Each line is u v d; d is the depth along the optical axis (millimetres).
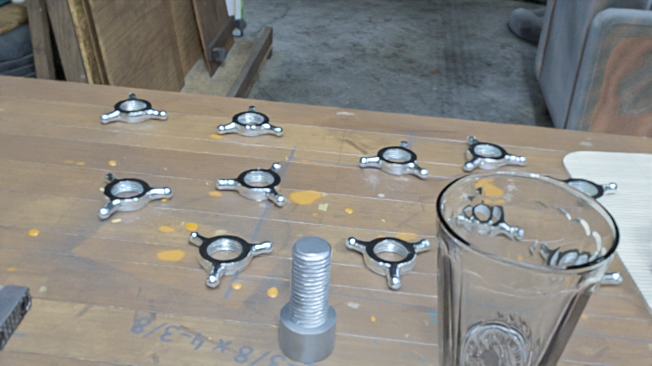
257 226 501
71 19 2005
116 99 667
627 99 2049
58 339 397
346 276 459
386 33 3613
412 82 3082
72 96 668
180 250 473
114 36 2132
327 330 385
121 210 507
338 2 4023
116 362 385
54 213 502
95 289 435
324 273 372
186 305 427
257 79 3021
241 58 3056
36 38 2086
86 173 551
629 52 1988
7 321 390
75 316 414
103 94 675
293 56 3272
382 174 573
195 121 637
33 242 472
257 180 553
